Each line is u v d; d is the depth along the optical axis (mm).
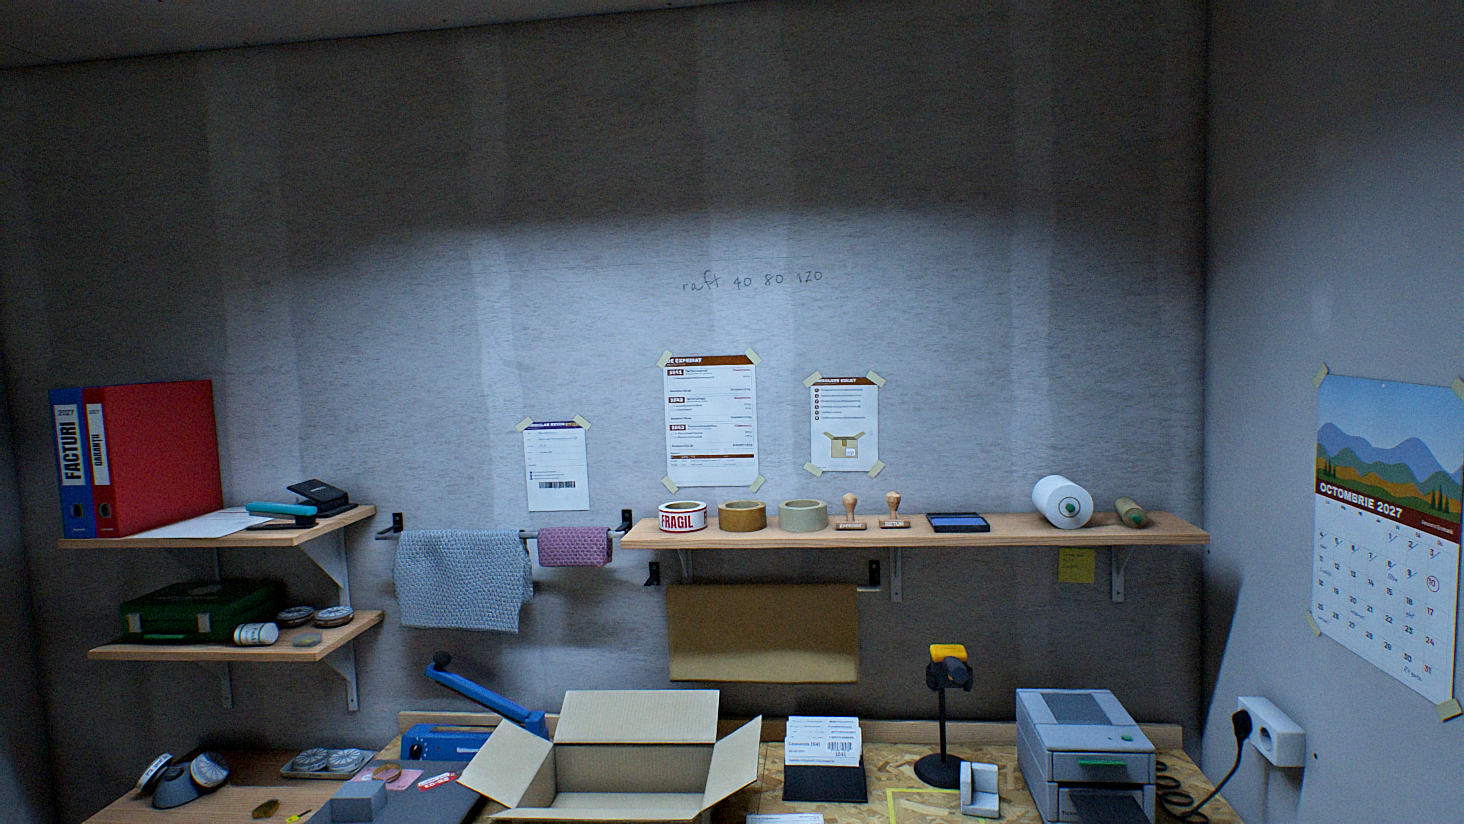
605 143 1766
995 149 1672
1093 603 1729
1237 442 1534
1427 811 1066
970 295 1703
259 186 1869
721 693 1845
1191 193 1635
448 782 1610
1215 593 1642
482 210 1812
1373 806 1174
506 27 1769
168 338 1930
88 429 1643
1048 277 1682
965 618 1764
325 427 1902
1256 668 1490
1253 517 1484
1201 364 1662
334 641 1729
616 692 1707
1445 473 1014
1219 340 1592
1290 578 1370
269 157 1860
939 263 1705
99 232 1927
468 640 1907
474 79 1788
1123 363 1679
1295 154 1317
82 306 1949
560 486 1845
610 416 1819
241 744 2003
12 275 1964
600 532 1761
